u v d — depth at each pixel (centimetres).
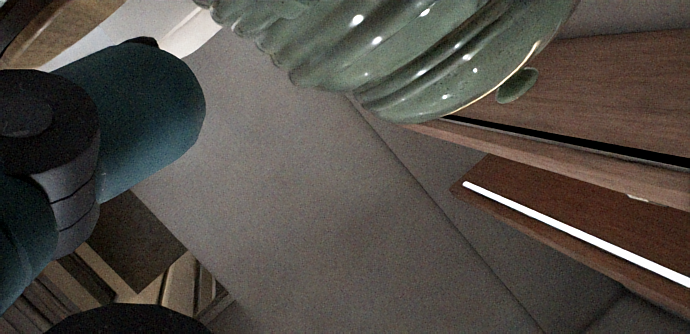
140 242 548.5
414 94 28.6
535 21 27.0
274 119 270.1
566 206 180.3
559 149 125.8
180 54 161.1
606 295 300.5
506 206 203.9
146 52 18.0
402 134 277.2
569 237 167.6
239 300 276.1
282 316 279.8
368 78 28.4
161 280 672.0
